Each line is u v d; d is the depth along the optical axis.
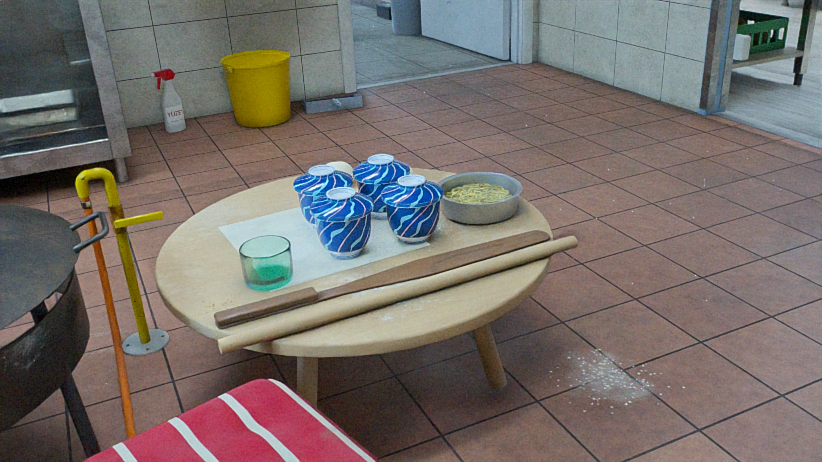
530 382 1.461
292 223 1.461
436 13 4.425
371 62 4.054
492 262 1.232
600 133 2.799
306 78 3.394
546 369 1.496
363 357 1.564
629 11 3.194
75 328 1.140
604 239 2.005
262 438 0.904
